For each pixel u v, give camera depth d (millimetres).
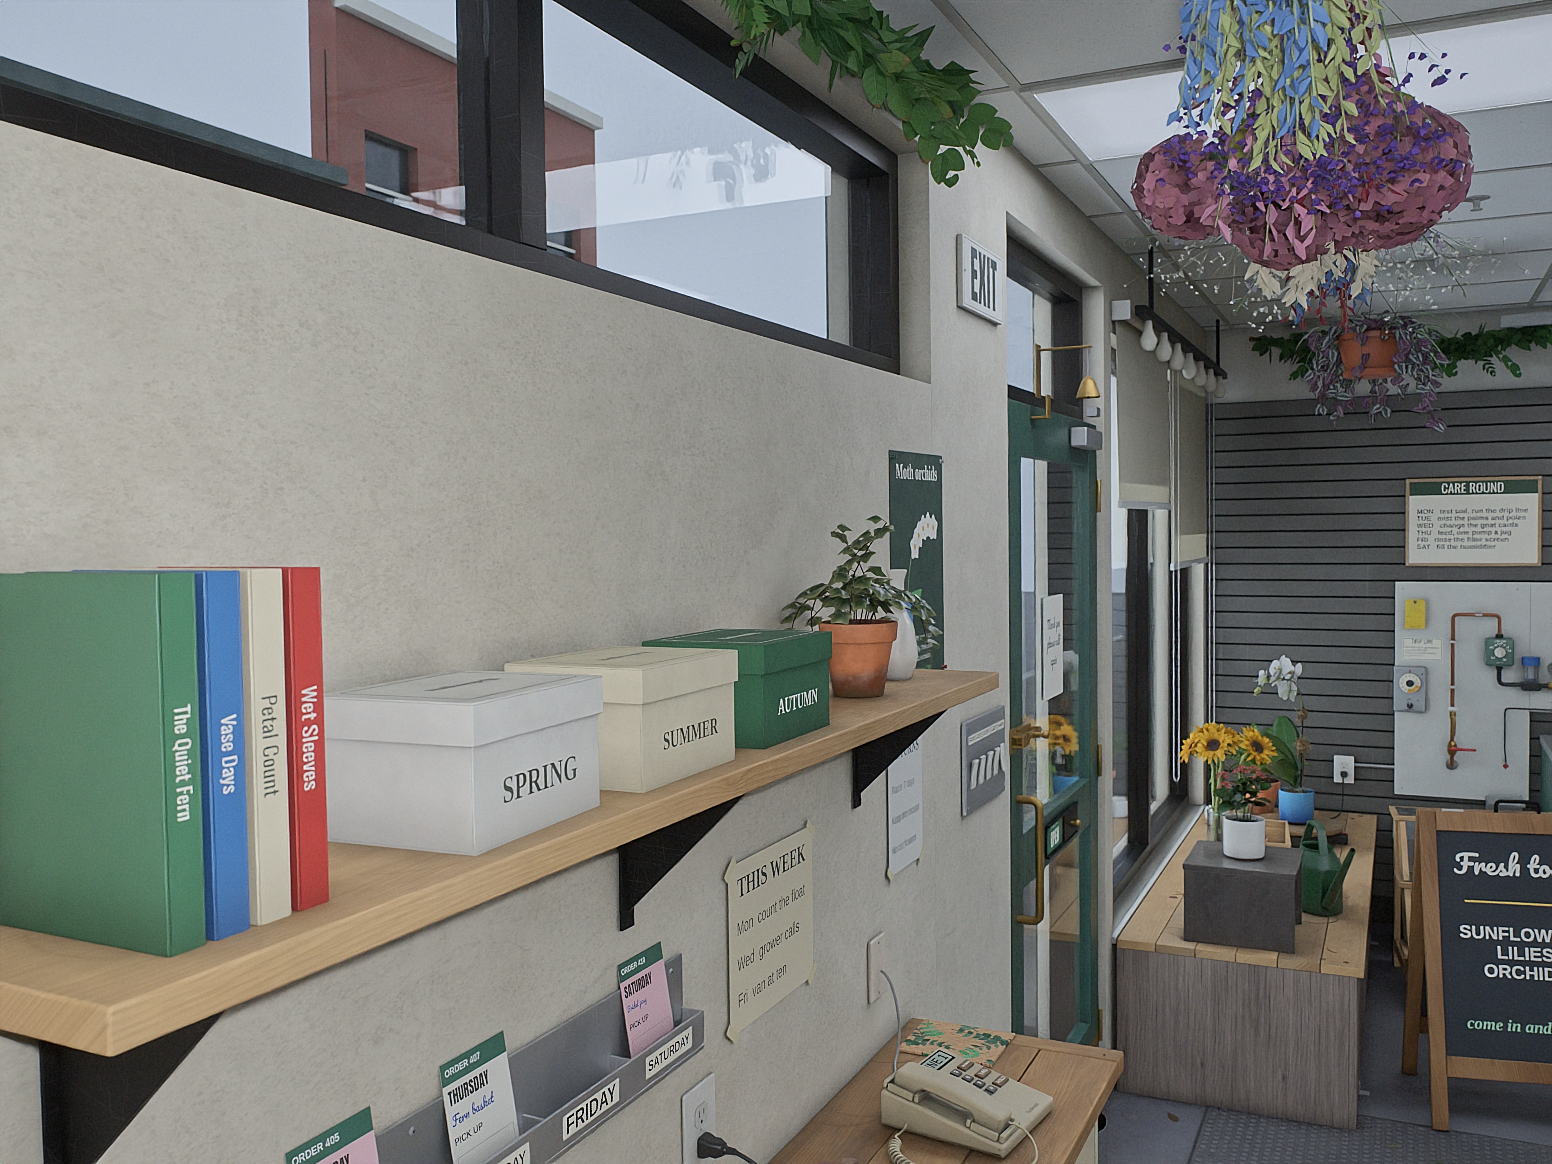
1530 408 5553
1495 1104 4039
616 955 1545
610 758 1252
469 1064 1297
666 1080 1652
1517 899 3921
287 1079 1088
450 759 1011
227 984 761
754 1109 1877
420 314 1233
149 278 965
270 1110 1072
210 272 1015
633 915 1563
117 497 942
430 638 1248
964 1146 1938
